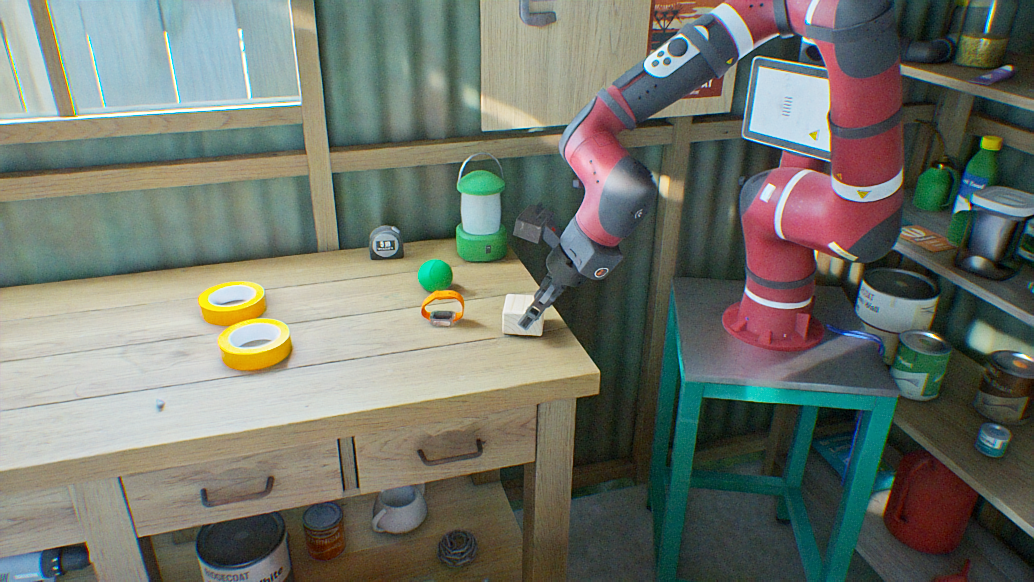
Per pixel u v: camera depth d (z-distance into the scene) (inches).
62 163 58.82
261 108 58.91
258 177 61.34
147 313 55.45
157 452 42.49
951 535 72.92
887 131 45.05
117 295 57.91
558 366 49.42
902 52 62.51
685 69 46.65
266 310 55.91
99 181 58.11
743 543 81.38
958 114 72.85
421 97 64.39
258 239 65.40
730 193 77.16
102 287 59.07
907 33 74.99
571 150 47.65
